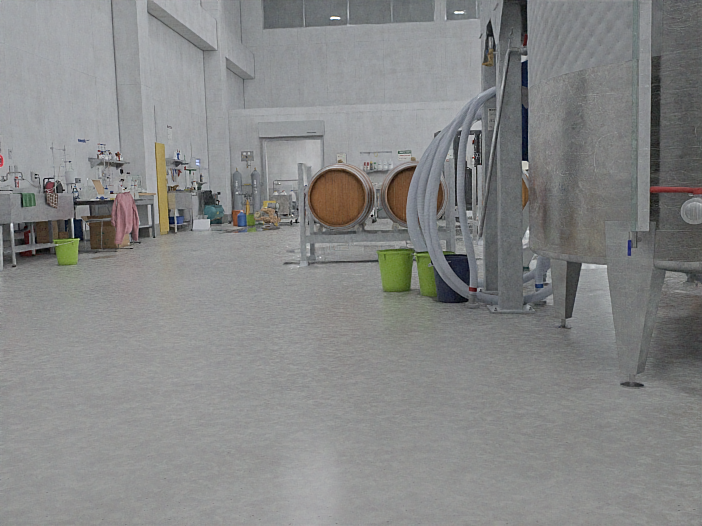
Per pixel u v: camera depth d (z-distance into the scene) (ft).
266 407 8.073
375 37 76.548
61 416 7.963
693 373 8.976
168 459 6.559
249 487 5.877
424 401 8.124
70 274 23.233
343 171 23.184
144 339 12.170
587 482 5.778
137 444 6.984
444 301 15.157
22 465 6.517
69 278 22.048
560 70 9.005
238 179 64.437
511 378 8.994
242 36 77.535
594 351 10.320
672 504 5.338
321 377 9.316
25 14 32.720
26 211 27.289
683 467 6.025
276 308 15.064
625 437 6.779
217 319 13.932
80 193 36.109
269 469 6.249
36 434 7.373
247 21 77.340
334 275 20.761
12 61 31.530
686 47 7.677
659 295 8.345
